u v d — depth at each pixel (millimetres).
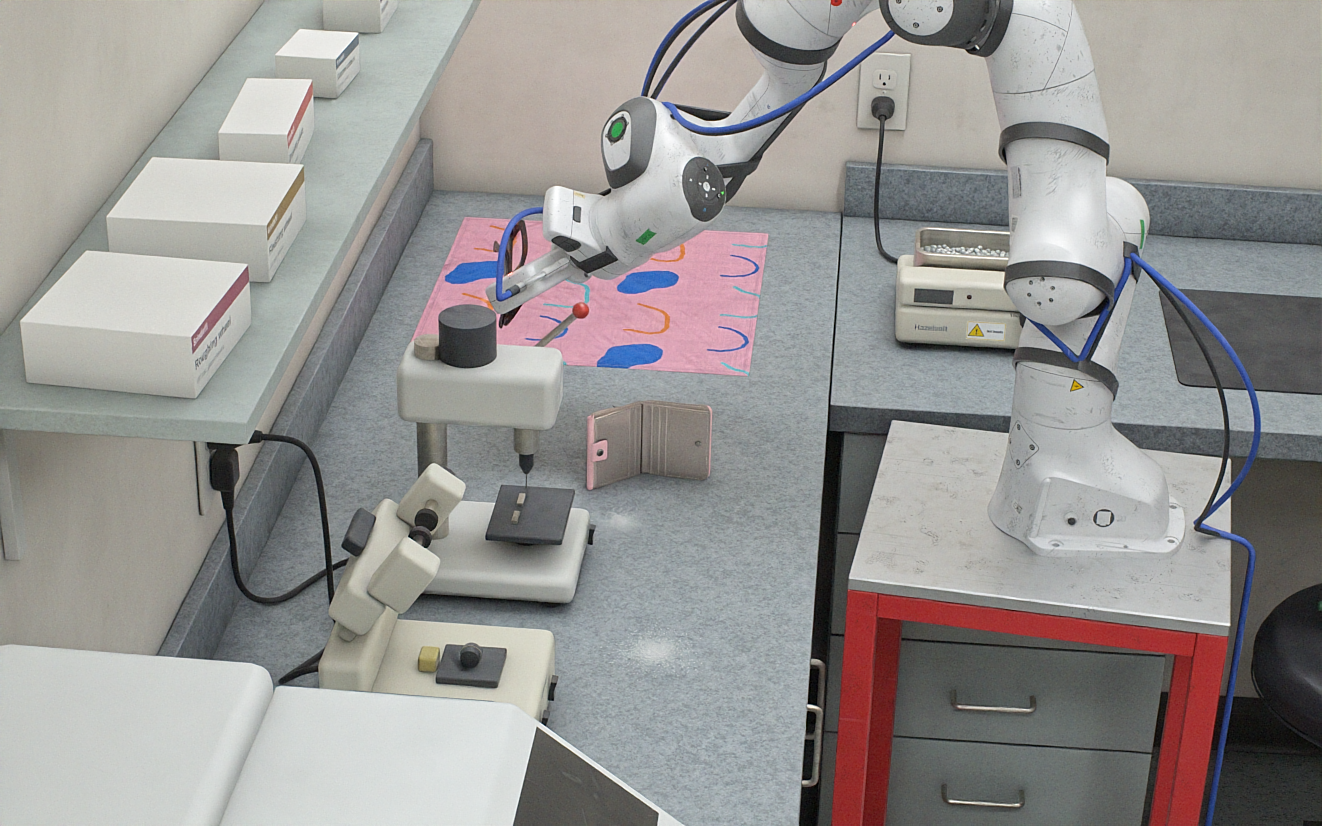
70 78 1919
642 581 2570
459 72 3452
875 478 3013
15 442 1846
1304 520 3662
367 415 2896
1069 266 2466
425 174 3460
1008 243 3162
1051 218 2491
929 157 3446
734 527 2677
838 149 3453
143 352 1697
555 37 3414
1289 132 3376
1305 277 3327
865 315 3180
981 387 2999
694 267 3304
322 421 2872
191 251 1881
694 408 2733
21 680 1562
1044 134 2476
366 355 3041
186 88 2260
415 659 2300
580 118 3468
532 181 3521
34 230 1858
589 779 1585
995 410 2944
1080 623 2577
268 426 2683
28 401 1699
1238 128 3381
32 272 1860
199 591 2380
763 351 3076
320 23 2463
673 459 2763
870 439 2988
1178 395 2992
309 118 2156
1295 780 3788
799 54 2560
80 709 1535
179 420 1682
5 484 1803
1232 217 3423
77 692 1552
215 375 1742
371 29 2436
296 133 2088
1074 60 2470
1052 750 3179
